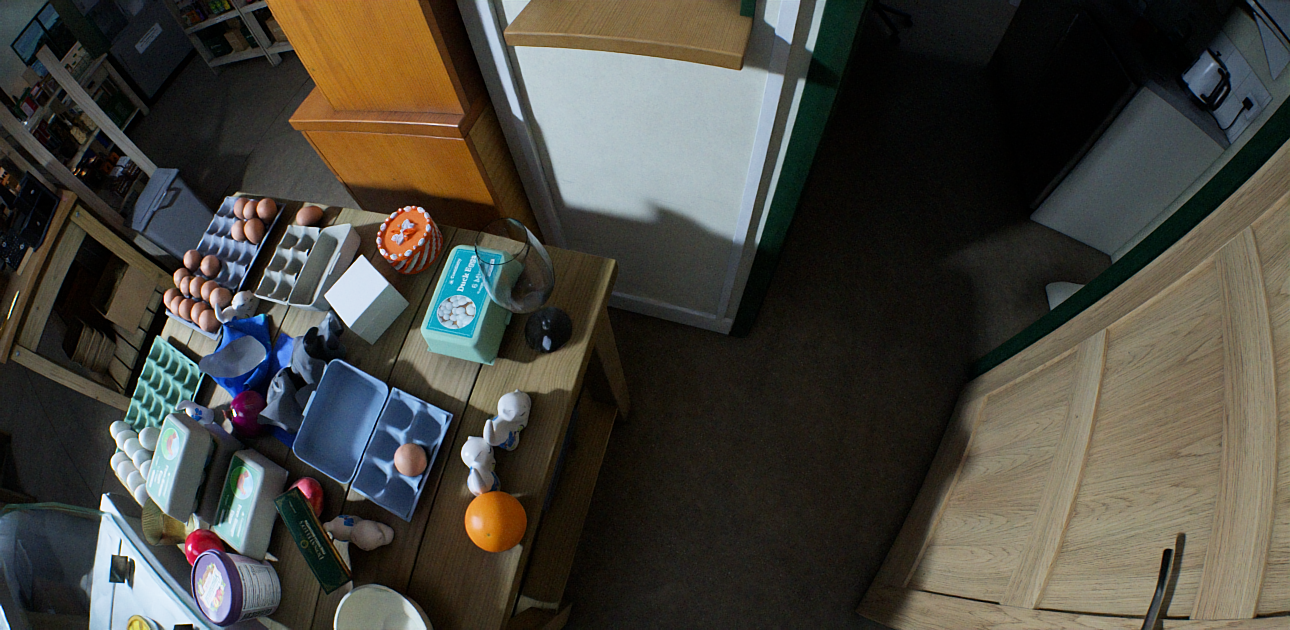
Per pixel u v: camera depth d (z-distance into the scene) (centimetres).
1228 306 35.5
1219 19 63.9
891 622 93.8
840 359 146.9
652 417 142.3
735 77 66.0
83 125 101.4
